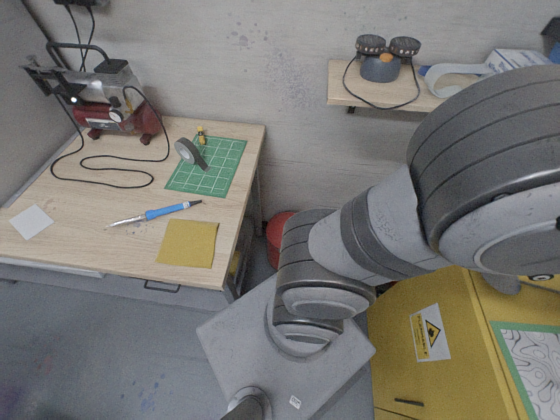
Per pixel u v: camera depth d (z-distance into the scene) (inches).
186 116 41.96
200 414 45.77
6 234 28.32
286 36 30.00
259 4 27.79
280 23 28.99
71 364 50.28
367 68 27.31
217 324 22.58
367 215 7.41
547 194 3.90
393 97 25.96
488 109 5.03
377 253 7.27
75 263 26.29
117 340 52.89
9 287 59.46
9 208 30.50
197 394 47.51
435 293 30.19
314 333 14.47
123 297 52.52
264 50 31.65
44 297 58.12
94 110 34.82
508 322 23.04
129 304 57.29
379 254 7.25
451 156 5.27
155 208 30.63
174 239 27.98
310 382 20.06
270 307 19.65
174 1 28.73
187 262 26.32
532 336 22.37
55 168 34.63
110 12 30.65
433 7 25.84
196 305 50.95
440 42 28.24
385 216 6.87
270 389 19.77
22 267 55.59
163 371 49.67
